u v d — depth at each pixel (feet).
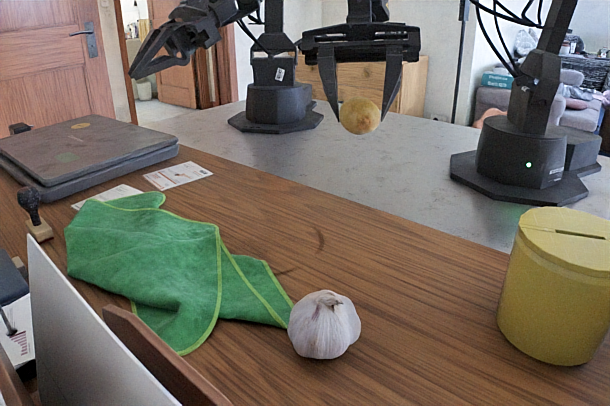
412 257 1.232
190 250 1.187
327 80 1.522
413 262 1.207
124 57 11.482
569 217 0.867
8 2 4.621
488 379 0.798
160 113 14.490
